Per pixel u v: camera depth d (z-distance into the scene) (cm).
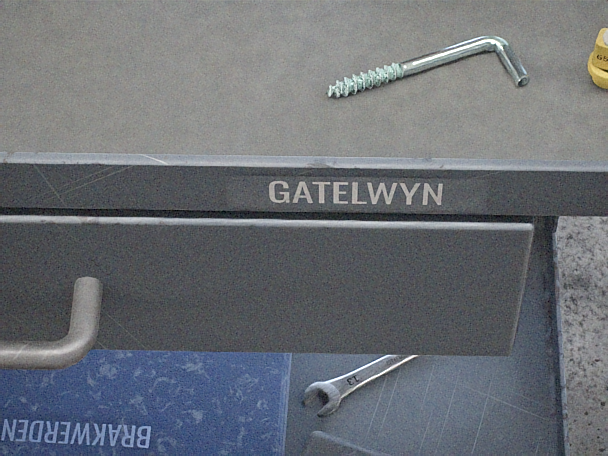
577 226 167.5
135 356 138.1
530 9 71.9
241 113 69.2
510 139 68.3
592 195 66.2
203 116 69.1
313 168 65.3
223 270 71.1
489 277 71.0
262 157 65.4
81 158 65.5
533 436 137.8
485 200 66.6
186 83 70.0
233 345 76.3
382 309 73.3
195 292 72.6
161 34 71.4
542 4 72.0
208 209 67.8
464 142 68.3
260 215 68.4
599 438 155.2
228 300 73.1
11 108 69.5
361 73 69.3
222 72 70.3
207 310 73.8
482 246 69.0
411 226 68.1
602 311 162.3
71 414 135.4
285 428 136.6
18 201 67.7
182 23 71.8
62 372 137.4
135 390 136.5
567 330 161.2
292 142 68.4
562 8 71.9
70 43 71.3
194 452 133.5
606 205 66.8
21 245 69.9
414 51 70.8
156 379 137.0
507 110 69.1
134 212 68.5
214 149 68.2
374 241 69.0
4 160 65.5
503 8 71.9
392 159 65.2
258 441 133.9
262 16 71.9
